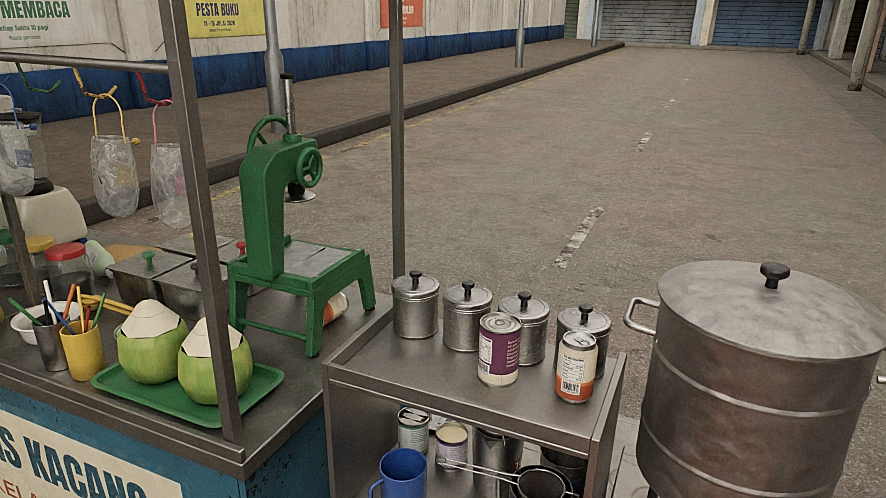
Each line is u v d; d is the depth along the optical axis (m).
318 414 1.354
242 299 1.490
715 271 0.968
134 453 1.275
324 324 1.527
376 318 1.246
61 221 1.995
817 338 0.788
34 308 1.498
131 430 1.193
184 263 1.667
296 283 1.370
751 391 0.815
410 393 1.026
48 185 1.977
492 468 1.246
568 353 1.000
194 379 1.178
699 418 0.876
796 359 0.774
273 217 1.328
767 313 0.836
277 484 1.251
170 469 1.238
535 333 1.119
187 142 0.894
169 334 1.261
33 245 1.623
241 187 1.312
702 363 0.851
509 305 1.146
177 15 0.833
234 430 1.094
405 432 1.360
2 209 1.934
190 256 1.731
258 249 1.350
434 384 1.084
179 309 1.571
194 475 1.210
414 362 1.149
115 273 1.623
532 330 1.114
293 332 1.430
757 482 0.857
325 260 1.522
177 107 0.879
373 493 1.292
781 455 0.834
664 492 0.960
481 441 1.233
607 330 1.072
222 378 1.048
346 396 1.172
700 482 0.901
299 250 1.581
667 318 0.914
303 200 1.416
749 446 0.842
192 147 0.896
